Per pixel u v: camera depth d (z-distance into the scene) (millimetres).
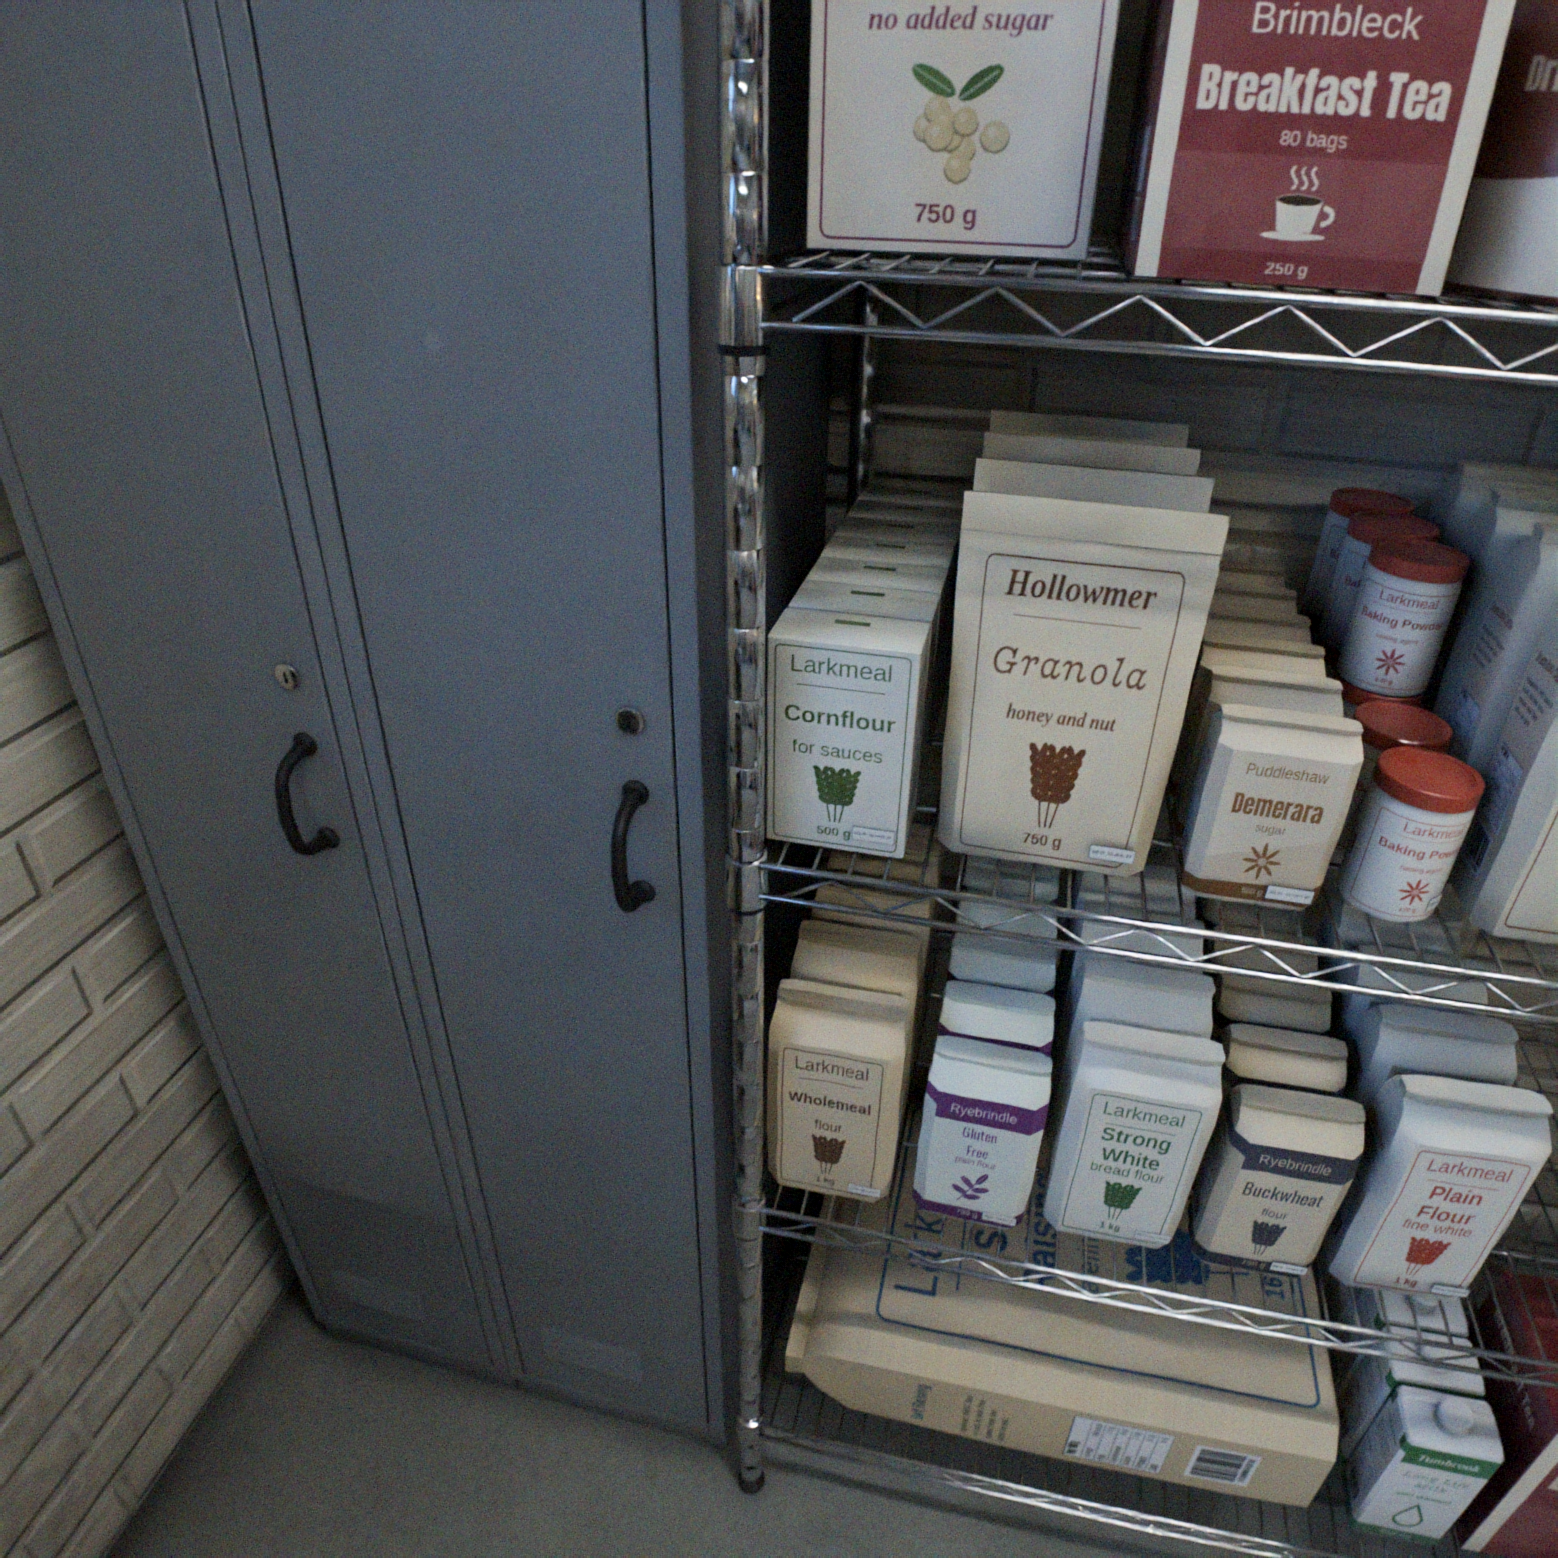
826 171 613
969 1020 905
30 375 711
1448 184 472
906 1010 854
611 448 638
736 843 728
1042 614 668
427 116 565
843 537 851
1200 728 718
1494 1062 824
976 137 586
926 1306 1098
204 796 880
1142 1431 1015
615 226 572
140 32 576
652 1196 1007
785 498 878
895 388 987
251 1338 1348
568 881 826
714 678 741
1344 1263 856
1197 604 644
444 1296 1208
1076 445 781
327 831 859
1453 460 899
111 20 576
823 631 683
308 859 887
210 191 615
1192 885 706
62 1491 1049
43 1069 981
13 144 628
